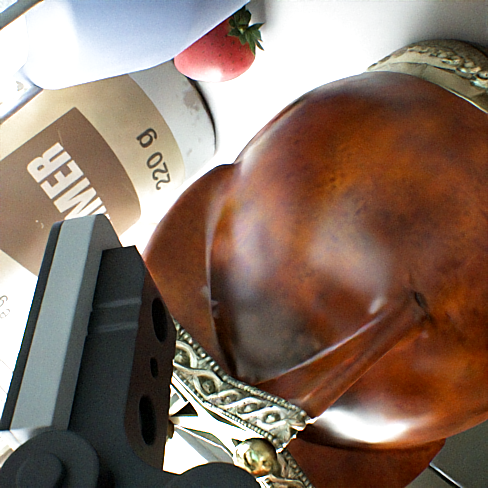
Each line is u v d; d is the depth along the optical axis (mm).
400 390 159
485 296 154
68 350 98
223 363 175
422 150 158
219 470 79
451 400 162
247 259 166
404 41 208
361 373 147
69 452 85
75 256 108
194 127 310
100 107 292
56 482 81
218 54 240
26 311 300
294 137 170
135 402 97
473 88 174
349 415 164
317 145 164
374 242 153
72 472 83
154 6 163
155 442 102
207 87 304
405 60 188
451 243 153
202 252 177
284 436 142
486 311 155
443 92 170
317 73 245
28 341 100
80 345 101
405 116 163
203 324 175
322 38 232
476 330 155
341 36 225
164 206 427
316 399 144
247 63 244
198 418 182
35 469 83
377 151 159
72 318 100
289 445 178
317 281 156
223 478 78
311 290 157
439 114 164
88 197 289
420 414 163
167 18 169
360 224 155
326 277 155
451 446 246
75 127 288
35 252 283
